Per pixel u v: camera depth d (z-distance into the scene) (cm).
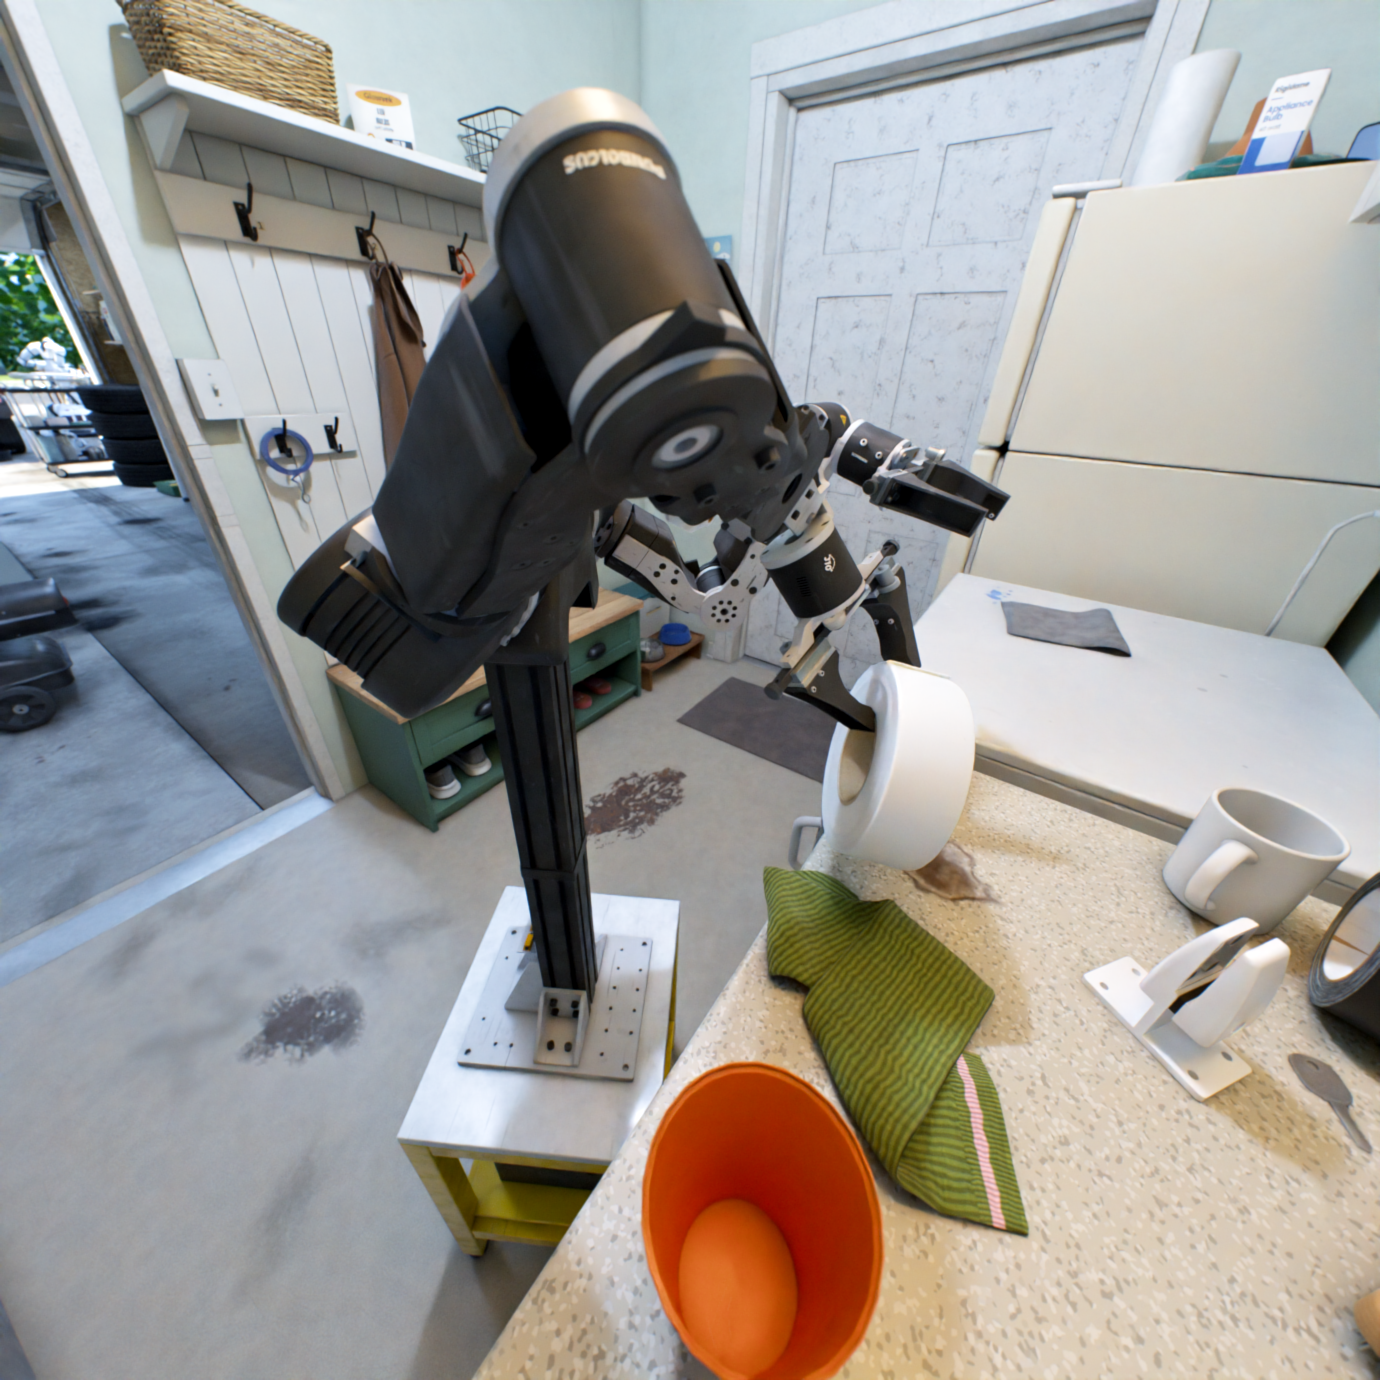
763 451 18.4
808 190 180.3
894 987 37.9
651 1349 24.3
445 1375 78.1
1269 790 57.8
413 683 27.5
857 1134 31.4
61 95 94.1
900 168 164.5
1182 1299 26.2
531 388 19.6
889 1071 32.9
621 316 13.0
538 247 13.7
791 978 39.3
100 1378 76.9
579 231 13.2
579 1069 70.7
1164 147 109.8
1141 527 103.1
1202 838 44.0
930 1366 24.1
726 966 132.7
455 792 172.8
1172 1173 30.3
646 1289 25.9
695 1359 24.1
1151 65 122.9
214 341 119.3
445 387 17.1
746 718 225.4
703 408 14.1
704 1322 24.9
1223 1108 33.1
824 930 41.7
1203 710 71.6
